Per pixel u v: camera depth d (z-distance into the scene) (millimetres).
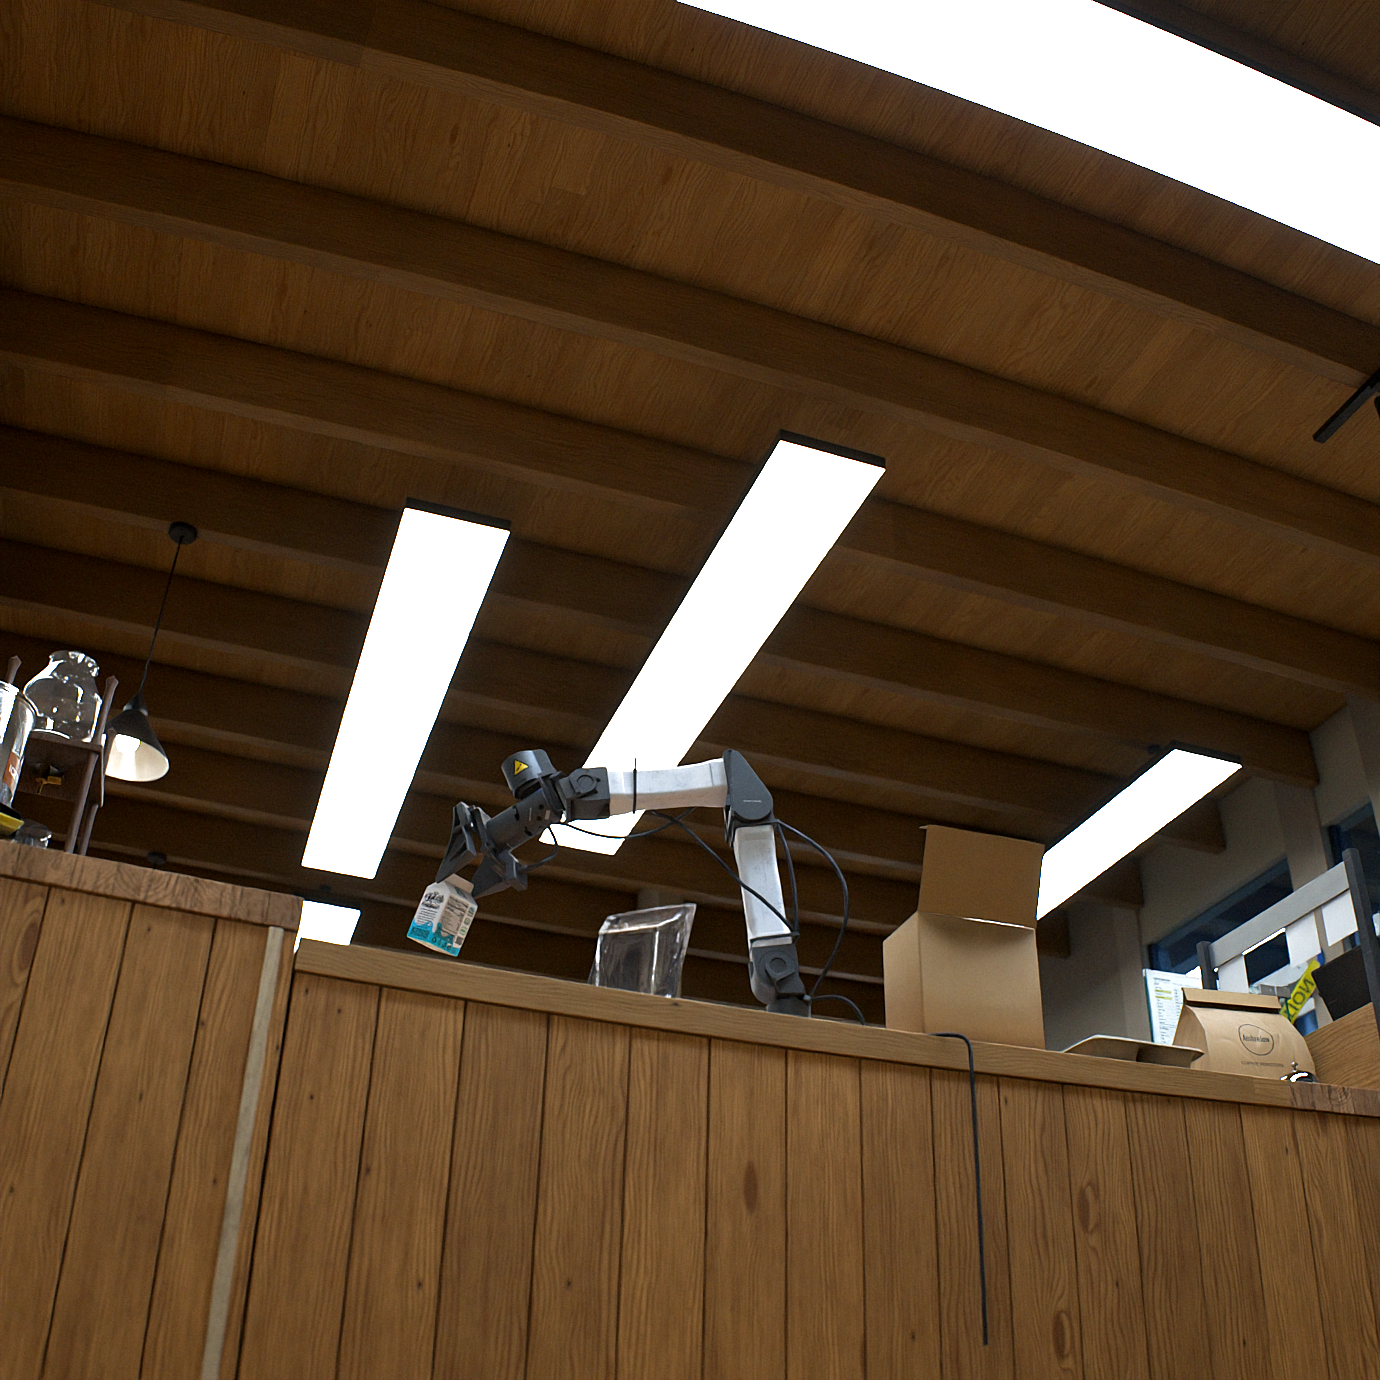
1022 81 2741
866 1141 1829
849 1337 1688
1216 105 2749
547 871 6866
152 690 5397
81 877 1667
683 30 3149
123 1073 1574
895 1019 2103
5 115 3349
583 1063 1763
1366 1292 1949
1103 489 4425
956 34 2661
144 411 4280
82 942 1633
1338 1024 2333
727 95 3267
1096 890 6384
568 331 3971
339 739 5038
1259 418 4112
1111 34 2633
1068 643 5135
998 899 2137
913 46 2691
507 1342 1562
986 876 2137
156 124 3388
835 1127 1825
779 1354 1651
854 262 3717
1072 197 3489
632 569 4844
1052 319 3844
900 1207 1796
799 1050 1869
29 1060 1545
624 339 3671
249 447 4413
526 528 4714
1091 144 2858
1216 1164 1979
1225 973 2682
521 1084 1724
